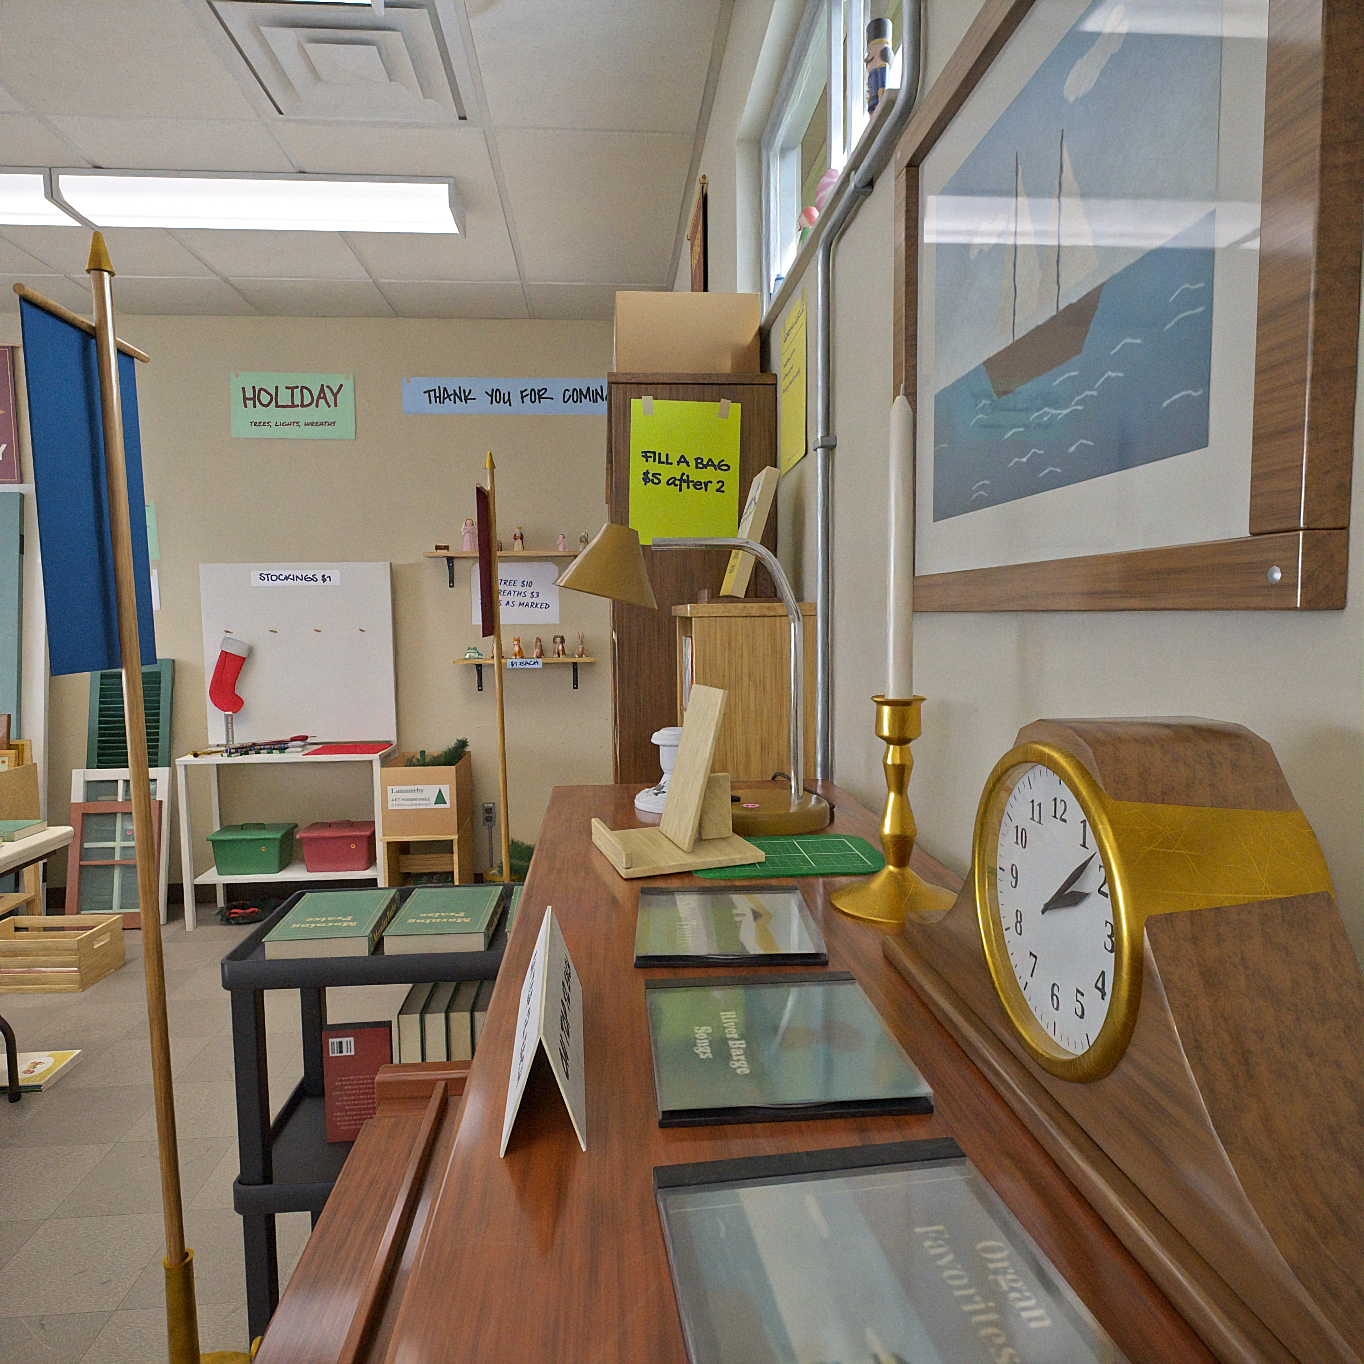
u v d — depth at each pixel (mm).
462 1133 402
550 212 3161
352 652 4297
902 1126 404
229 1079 2719
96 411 1415
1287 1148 288
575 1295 306
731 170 2185
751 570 1471
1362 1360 237
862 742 1160
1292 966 324
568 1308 300
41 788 4104
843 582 1237
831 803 1044
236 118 2554
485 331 4302
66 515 1326
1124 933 331
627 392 1653
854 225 1153
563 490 4389
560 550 4343
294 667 4281
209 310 4123
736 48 2075
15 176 2796
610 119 2570
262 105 2486
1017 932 440
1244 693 465
